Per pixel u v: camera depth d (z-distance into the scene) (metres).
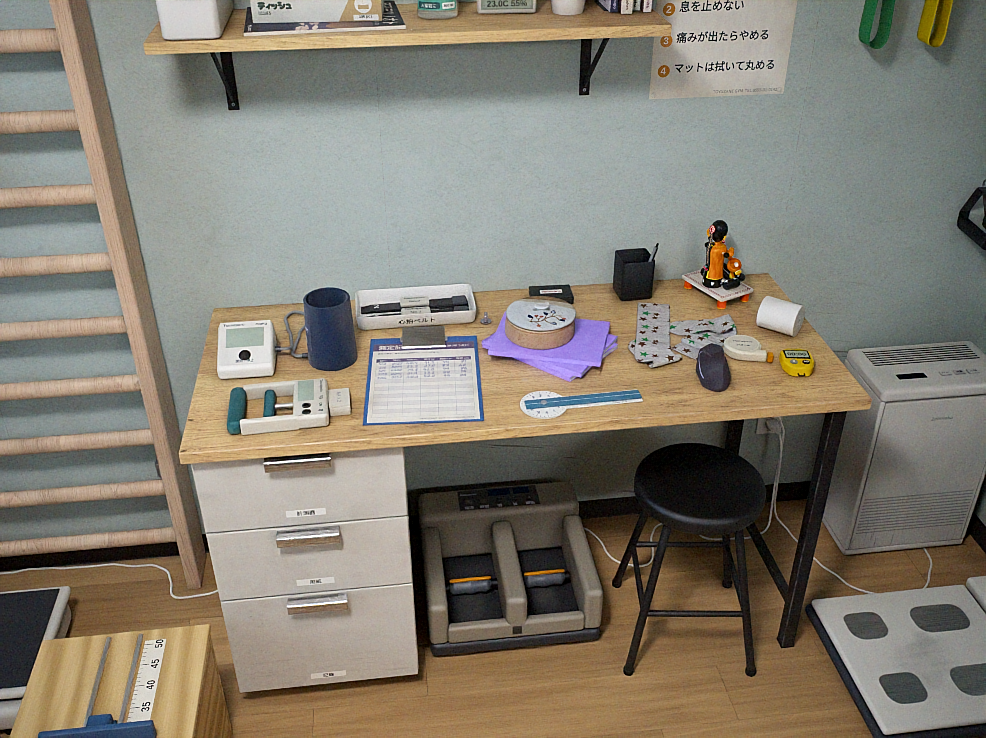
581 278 2.276
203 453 1.737
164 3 1.620
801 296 2.382
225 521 1.853
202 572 2.474
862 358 2.378
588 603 2.212
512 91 2.022
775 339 2.062
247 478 1.806
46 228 2.048
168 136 1.980
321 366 1.960
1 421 2.278
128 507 2.455
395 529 1.918
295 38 1.673
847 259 2.343
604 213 2.196
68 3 1.700
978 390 2.288
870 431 2.331
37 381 2.143
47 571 2.502
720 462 2.144
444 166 2.089
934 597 2.327
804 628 2.328
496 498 2.428
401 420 1.809
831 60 2.076
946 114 2.176
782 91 2.098
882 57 2.087
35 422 2.291
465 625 2.208
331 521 1.886
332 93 1.977
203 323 2.212
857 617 2.273
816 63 2.075
